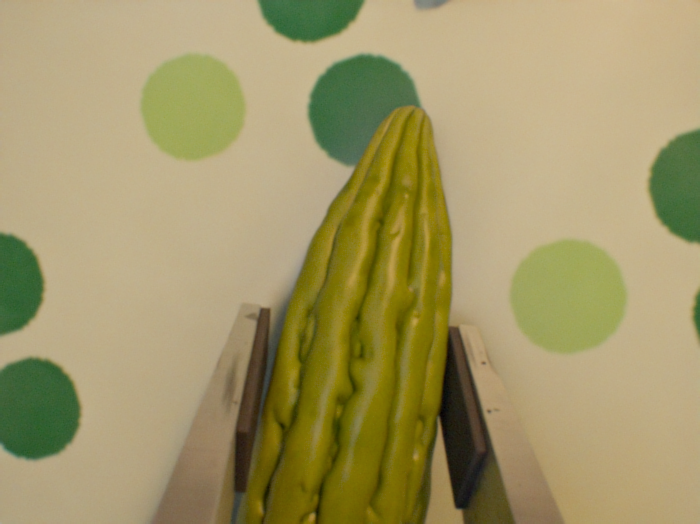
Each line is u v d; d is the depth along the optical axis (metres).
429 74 0.137
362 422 0.103
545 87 0.134
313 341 0.109
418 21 0.137
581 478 0.136
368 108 0.138
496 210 0.136
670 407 0.134
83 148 0.144
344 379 0.106
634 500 0.135
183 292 0.143
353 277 0.109
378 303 0.107
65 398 0.147
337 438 0.105
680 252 0.133
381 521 0.106
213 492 0.079
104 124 0.144
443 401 0.118
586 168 0.134
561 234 0.135
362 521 0.105
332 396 0.105
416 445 0.111
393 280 0.108
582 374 0.135
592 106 0.134
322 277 0.114
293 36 0.139
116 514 0.146
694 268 0.133
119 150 0.144
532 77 0.135
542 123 0.135
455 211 0.137
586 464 0.136
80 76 0.144
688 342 0.133
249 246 0.141
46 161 0.145
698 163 0.132
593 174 0.134
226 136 0.141
